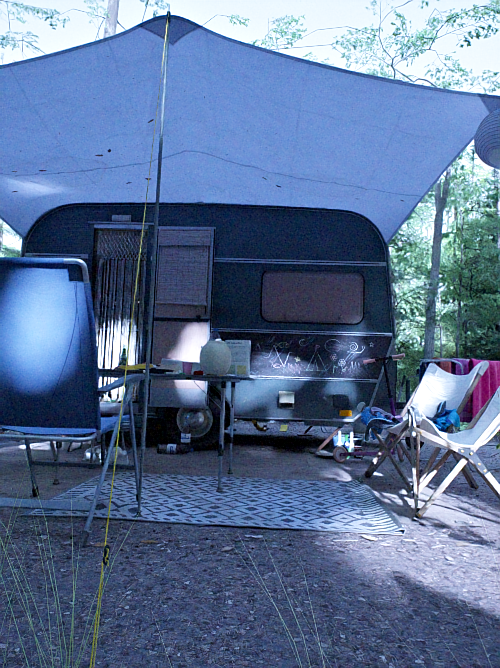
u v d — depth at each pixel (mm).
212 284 4870
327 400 4789
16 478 3182
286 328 4869
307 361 4831
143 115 3306
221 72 2914
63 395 2130
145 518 2344
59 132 3322
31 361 2109
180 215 5013
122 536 2081
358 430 7194
